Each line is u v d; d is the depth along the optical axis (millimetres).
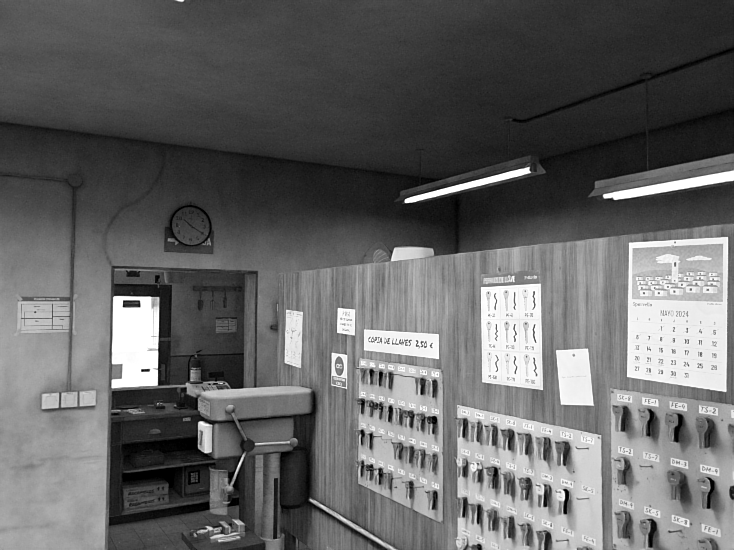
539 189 4522
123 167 3976
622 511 1278
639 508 1250
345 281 2312
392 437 2014
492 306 1632
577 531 1378
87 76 2915
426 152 4313
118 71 2851
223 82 2985
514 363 1558
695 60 2695
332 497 2351
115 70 2839
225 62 2740
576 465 1386
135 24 2375
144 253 4019
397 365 2001
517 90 3076
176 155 4146
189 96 3186
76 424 3782
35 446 3668
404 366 1968
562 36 2463
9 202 3651
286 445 2414
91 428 3823
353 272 2263
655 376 1229
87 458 3805
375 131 3804
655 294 1234
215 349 8747
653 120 3557
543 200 4487
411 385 1932
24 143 3702
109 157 3936
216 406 2275
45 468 3689
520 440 1499
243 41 2523
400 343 1991
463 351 1728
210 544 2275
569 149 4214
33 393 3674
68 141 3821
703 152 3485
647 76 2850
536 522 1481
